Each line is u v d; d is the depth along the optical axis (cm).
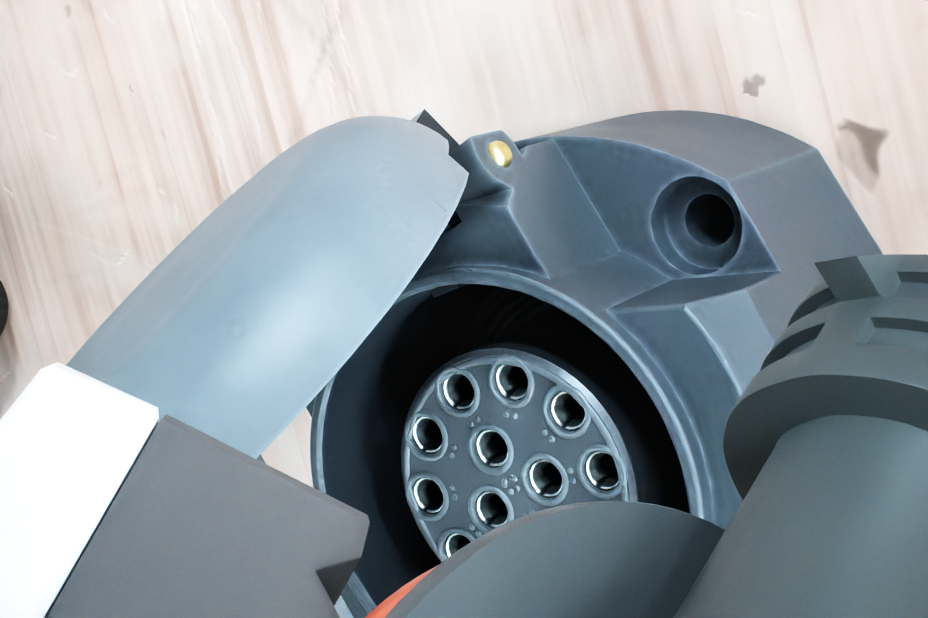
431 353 19.2
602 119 19.9
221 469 6.1
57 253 26.0
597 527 5.8
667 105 19.3
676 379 15.3
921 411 5.4
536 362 16.4
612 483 16.3
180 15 23.4
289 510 6.1
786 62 18.4
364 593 17.8
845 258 5.8
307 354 12.1
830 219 17.6
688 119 18.4
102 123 24.8
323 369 12.1
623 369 16.8
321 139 14.2
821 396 5.7
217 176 23.7
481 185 16.1
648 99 19.5
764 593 5.2
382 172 13.2
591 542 5.7
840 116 18.2
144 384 12.3
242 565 5.6
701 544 6.1
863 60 17.9
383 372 18.4
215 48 23.1
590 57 19.8
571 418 16.5
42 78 25.3
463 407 17.0
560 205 16.7
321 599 5.7
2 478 5.4
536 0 20.0
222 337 12.2
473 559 5.3
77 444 5.8
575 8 19.7
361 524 6.3
